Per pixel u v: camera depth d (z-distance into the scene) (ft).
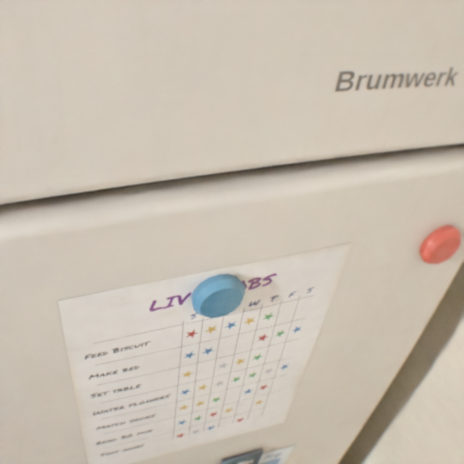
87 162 0.967
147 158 0.999
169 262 1.204
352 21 0.919
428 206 1.348
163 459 1.902
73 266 1.128
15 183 0.951
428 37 0.986
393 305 1.634
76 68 0.840
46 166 0.947
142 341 1.372
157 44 0.852
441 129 1.170
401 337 1.805
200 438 1.862
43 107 0.869
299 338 1.589
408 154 1.272
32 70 0.821
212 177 1.156
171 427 1.740
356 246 1.368
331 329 1.613
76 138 0.927
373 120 1.094
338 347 1.706
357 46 0.958
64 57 0.822
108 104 0.901
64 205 1.066
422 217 1.372
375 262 1.443
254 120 1.009
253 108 0.990
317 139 1.086
